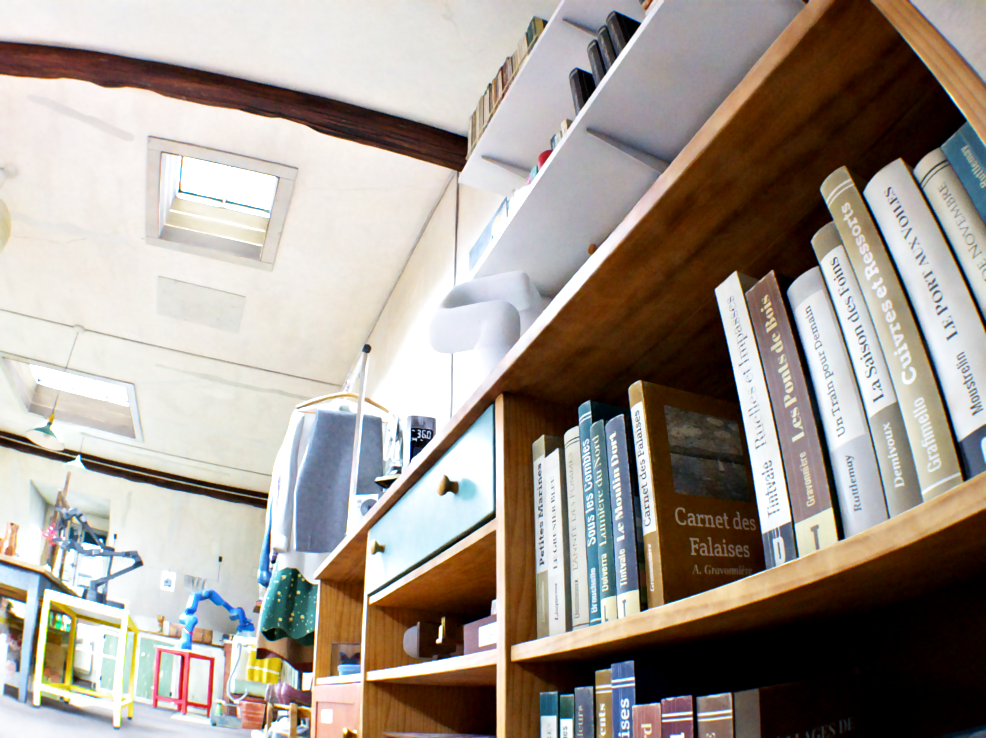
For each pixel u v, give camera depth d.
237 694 4.948
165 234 3.131
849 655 0.571
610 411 0.667
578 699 0.539
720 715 0.372
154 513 6.227
